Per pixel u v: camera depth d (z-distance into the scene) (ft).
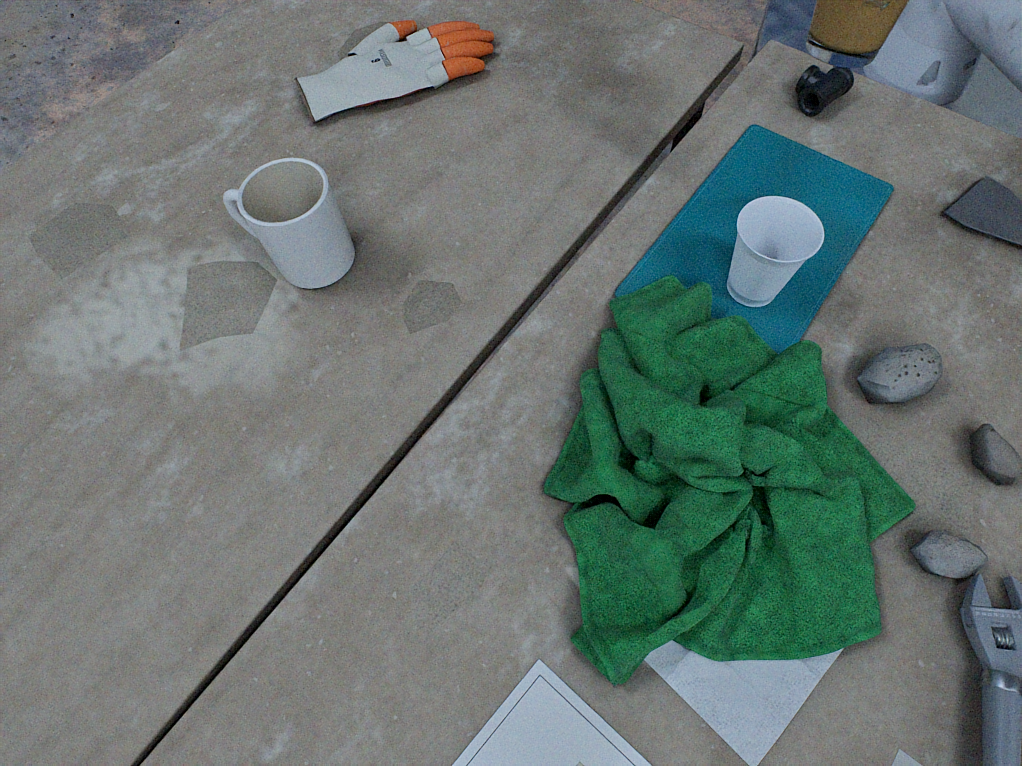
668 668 1.442
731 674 1.431
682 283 1.920
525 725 1.398
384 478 1.742
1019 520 1.574
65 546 1.616
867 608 1.431
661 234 2.010
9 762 1.394
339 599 1.537
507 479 1.665
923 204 2.052
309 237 1.760
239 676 1.463
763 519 1.569
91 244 2.079
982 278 1.912
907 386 1.647
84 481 1.697
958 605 1.487
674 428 1.427
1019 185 2.079
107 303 1.968
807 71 2.219
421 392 1.790
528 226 2.056
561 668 1.452
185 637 1.506
